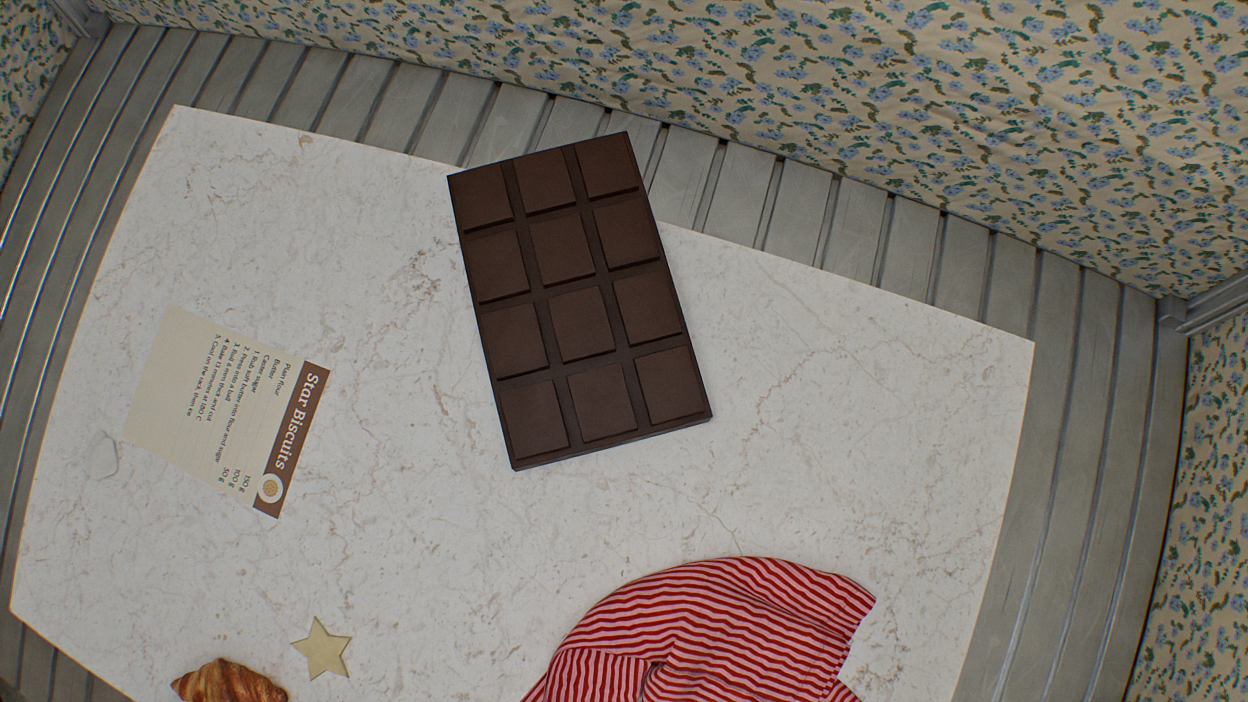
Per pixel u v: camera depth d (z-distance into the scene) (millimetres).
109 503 679
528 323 690
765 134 744
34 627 639
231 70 801
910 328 730
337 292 735
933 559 677
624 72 714
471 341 724
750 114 719
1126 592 664
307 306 731
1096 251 712
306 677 645
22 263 749
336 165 768
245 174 766
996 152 631
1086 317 736
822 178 768
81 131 794
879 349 725
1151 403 716
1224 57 389
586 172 725
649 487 694
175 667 640
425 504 688
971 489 693
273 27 781
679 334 697
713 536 683
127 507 679
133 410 702
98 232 761
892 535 683
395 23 726
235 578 666
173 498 683
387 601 666
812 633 640
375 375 716
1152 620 646
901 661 654
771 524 686
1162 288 718
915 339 727
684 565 659
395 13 708
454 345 723
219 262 742
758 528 685
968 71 546
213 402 706
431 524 684
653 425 678
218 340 721
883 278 743
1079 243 712
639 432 677
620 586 672
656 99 744
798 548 681
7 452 688
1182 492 672
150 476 687
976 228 758
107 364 715
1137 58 442
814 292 738
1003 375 719
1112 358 725
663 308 694
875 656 655
